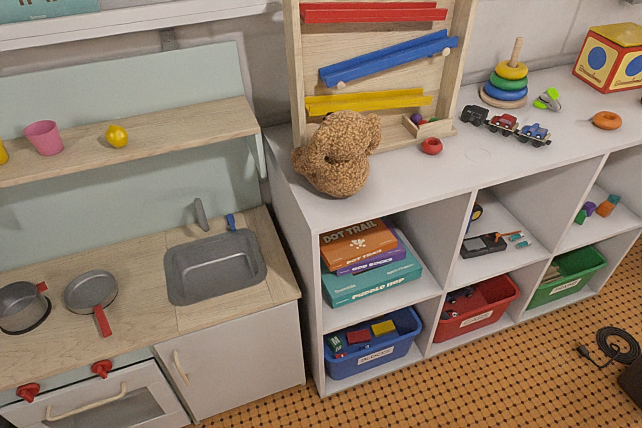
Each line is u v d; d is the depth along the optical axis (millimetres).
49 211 1029
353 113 772
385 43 906
